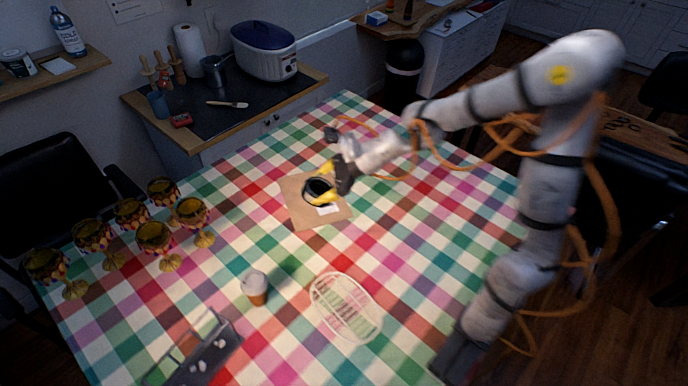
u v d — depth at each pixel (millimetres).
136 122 1801
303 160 1457
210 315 1008
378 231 1224
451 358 909
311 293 1049
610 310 1993
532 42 4297
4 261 1667
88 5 1406
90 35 1462
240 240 1183
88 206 1642
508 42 4278
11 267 1603
